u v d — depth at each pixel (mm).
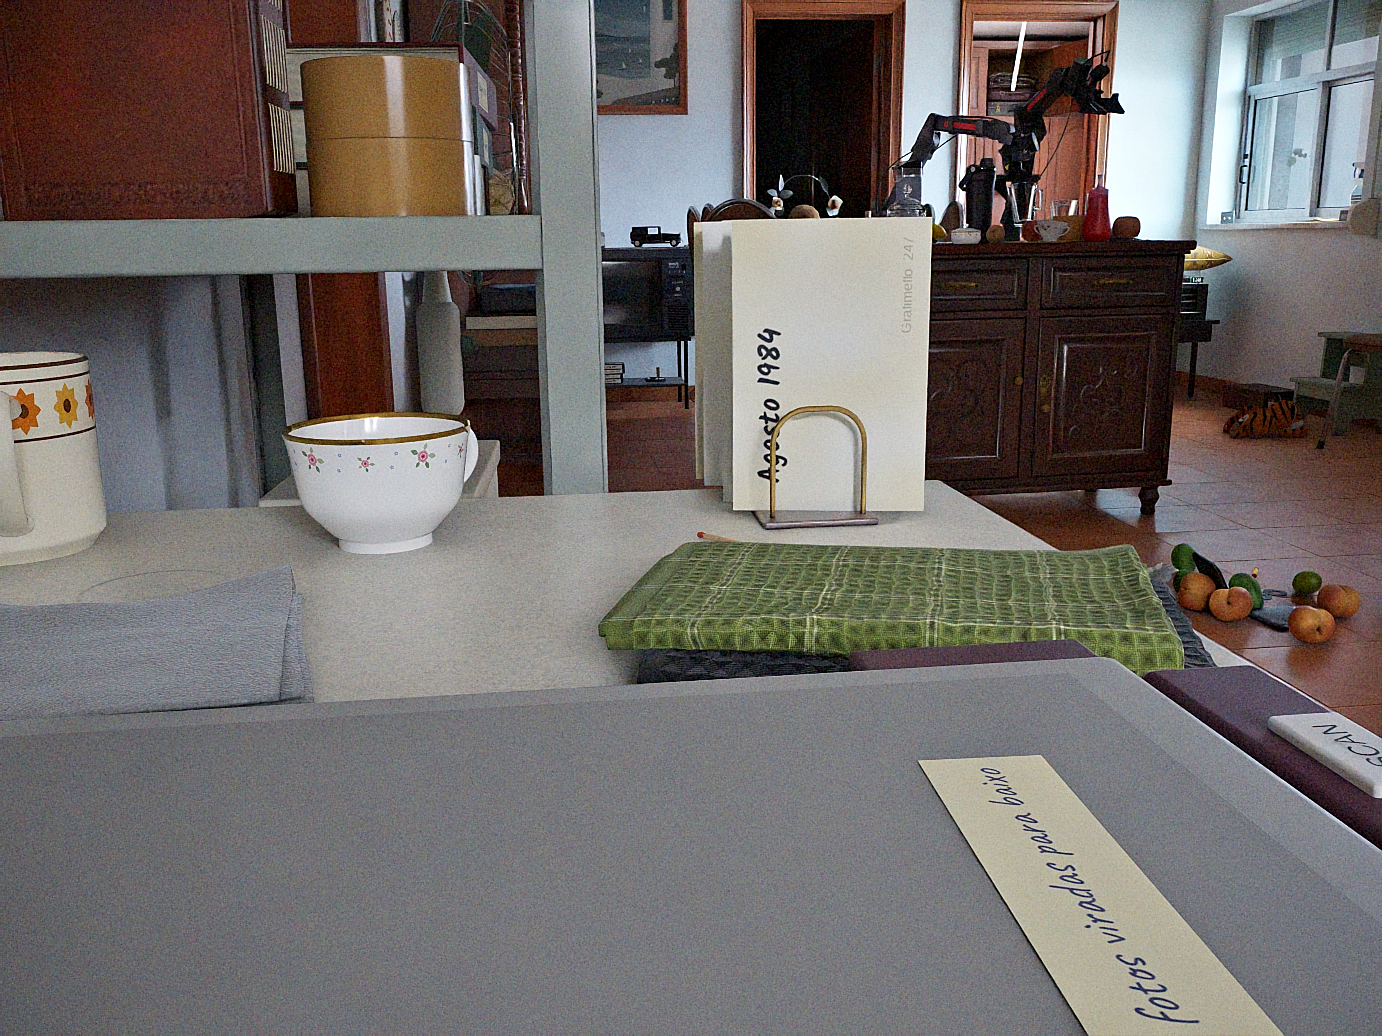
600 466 749
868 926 175
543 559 566
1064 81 3885
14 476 529
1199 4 6531
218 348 1503
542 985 163
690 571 461
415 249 710
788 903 182
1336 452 4852
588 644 447
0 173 752
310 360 2057
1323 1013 154
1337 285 5614
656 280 6140
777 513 634
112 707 372
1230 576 3152
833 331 619
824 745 237
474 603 499
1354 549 3396
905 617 388
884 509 637
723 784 221
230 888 188
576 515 654
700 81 6302
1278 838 200
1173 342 3691
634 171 6364
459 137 775
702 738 242
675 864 193
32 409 557
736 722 249
